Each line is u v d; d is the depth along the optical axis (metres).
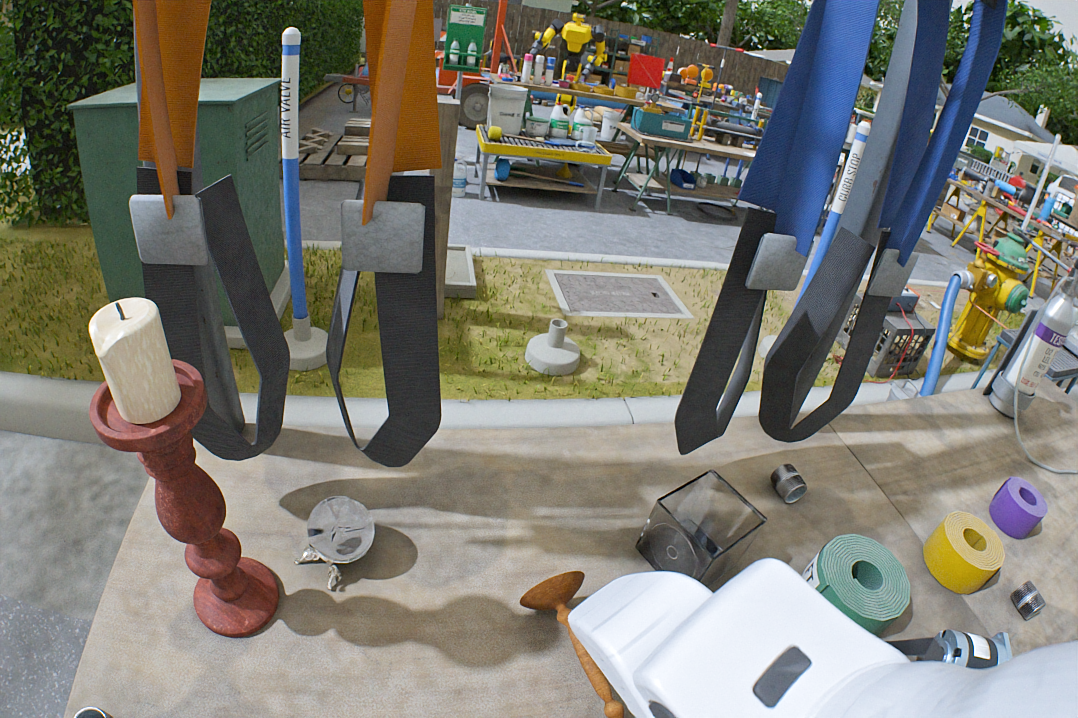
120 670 0.255
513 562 0.437
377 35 0.293
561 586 0.371
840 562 0.414
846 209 0.530
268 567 0.378
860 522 0.518
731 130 4.287
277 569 0.379
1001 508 0.510
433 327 0.380
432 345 0.386
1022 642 0.353
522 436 0.587
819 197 0.361
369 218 0.307
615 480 0.546
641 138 3.853
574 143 3.947
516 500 0.503
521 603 0.377
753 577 0.148
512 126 3.896
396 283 0.359
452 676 0.332
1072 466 0.628
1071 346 1.716
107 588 0.307
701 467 0.580
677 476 0.563
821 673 0.119
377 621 0.361
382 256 0.327
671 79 7.053
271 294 1.904
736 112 10.579
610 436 0.608
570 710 0.320
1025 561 0.454
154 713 0.239
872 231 0.513
